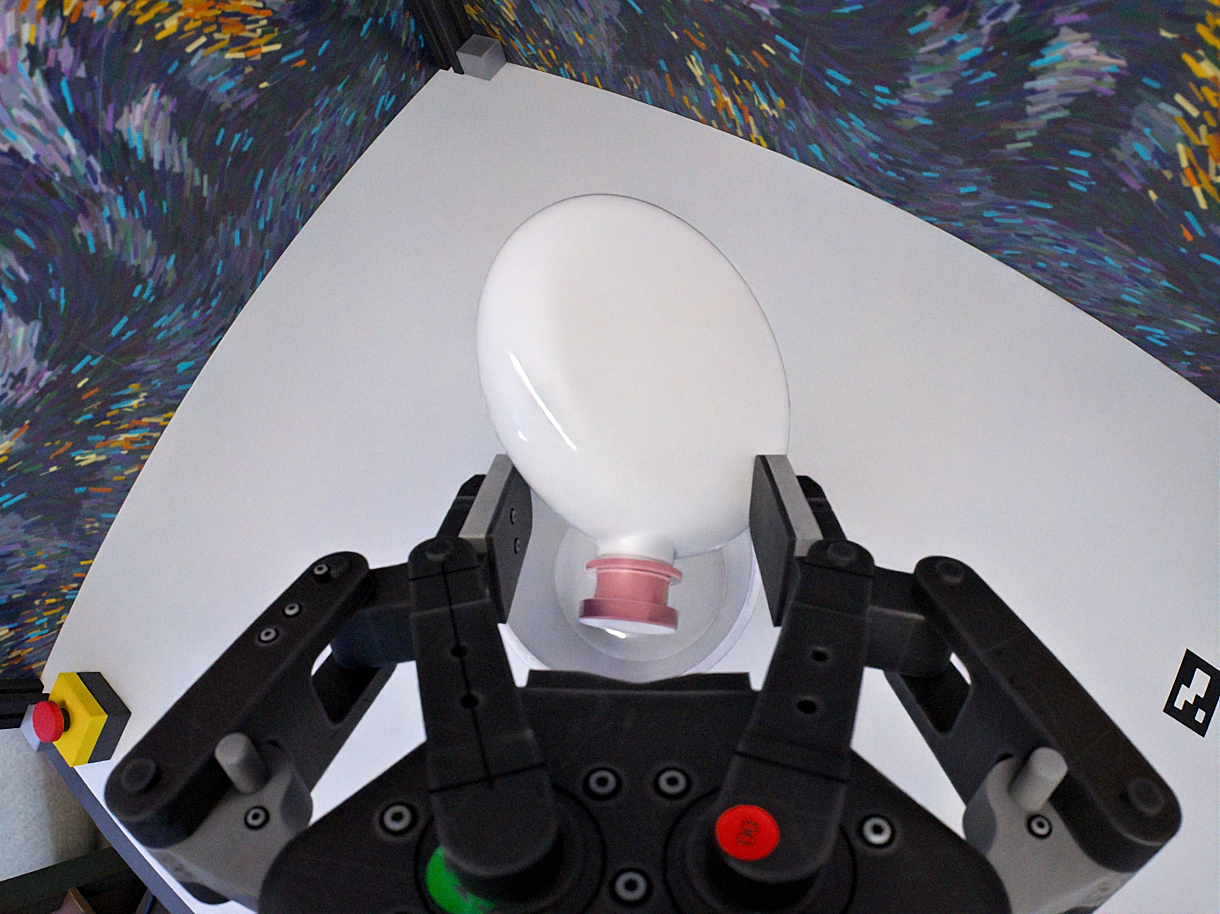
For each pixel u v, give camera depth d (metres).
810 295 0.497
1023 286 0.472
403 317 0.545
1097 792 0.052
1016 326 0.464
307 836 0.056
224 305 0.557
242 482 0.526
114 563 0.526
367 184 0.599
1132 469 0.417
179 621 0.499
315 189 0.585
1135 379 0.435
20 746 0.869
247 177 0.501
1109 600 0.395
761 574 0.130
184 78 0.389
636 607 0.122
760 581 0.274
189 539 0.519
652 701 0.075
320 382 0.540
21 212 0.326
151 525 0.530
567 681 0.080
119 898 0.985
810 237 0.511
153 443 0.551
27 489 0.428
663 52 0.497
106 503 0.523
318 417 0.531
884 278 0.492
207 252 0.506
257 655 0.080
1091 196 0.358
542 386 0.120
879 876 0.050
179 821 0.058
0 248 0.323
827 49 0.399
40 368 0.398
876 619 0.094
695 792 0.062
